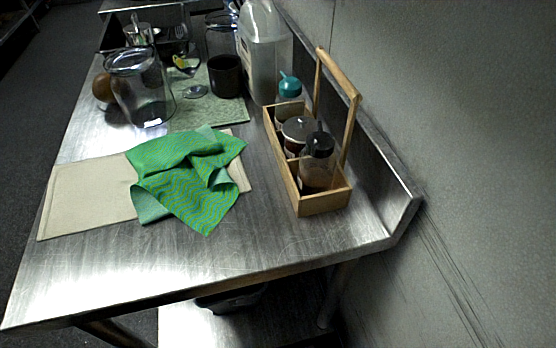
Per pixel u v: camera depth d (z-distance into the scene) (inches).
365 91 19.94
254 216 18.84
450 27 11.77
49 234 17.76
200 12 43.86
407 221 16.53
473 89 11.33
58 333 44.29
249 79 25.79
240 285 16.99
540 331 10.28
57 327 15.25
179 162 19.99
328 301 28.69
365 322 28.43
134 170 21.38
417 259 17.61
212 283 15.97
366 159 18.96
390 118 17.64
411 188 15.25
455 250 14.15
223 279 16.08
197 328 35.95
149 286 15.75
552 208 9.16
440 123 13.56
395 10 14.98
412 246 17.91
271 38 21.86
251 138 23.79
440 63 12.76
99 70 31.60
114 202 19.45
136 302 15.32
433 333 17.22
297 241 17.66
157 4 41.20
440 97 13.21
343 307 34.87
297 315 37.08
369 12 17.37
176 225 18.37
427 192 15.52
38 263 16.52
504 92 10.06
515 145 10.05
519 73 9.38
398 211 16.30
